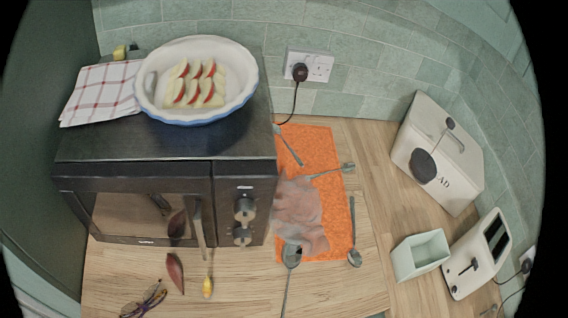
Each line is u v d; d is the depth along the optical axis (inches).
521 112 21.00
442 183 29.14
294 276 23.58
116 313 18.34
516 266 20.60
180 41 20.78
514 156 23.04
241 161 16.75
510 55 14.19
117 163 15.14
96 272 19.90
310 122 35.51
